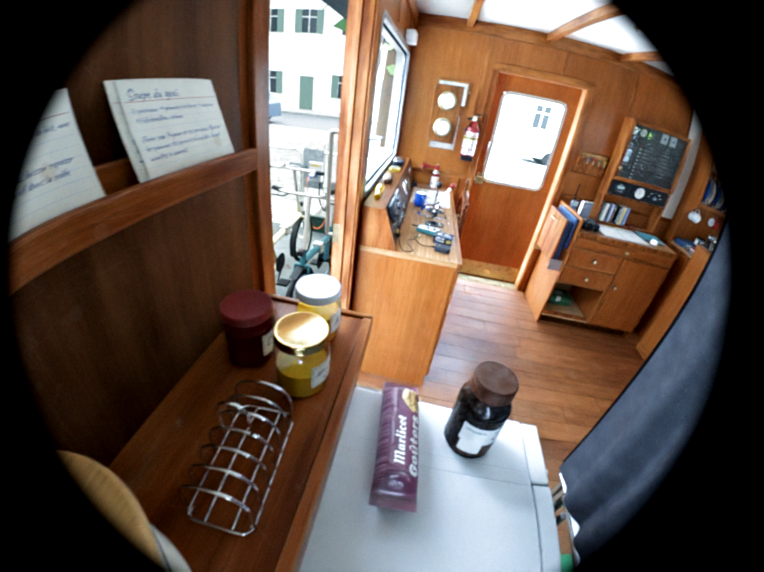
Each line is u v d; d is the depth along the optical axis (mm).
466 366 2219
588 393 2082
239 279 550
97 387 289
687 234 2551
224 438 354
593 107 2301
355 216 1470
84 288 261
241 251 539
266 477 302
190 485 250
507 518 392
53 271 227
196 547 259
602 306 2547
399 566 335
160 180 269
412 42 1926
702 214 2427
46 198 189
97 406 290
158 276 357
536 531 375
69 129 204
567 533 1282
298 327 410
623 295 2460
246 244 551
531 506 406
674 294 2232
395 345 1910
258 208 548
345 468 438
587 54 2113
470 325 2631
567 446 1713
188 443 352
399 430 435
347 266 1604
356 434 488
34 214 180
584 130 2400
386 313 1806
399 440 421
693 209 2273
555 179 2690
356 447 469
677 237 2511
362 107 1228
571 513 618
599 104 2280
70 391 255
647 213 2576
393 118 2579
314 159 3462
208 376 441
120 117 251
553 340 2565
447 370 2169
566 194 2666
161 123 294
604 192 2476
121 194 231
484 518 391
